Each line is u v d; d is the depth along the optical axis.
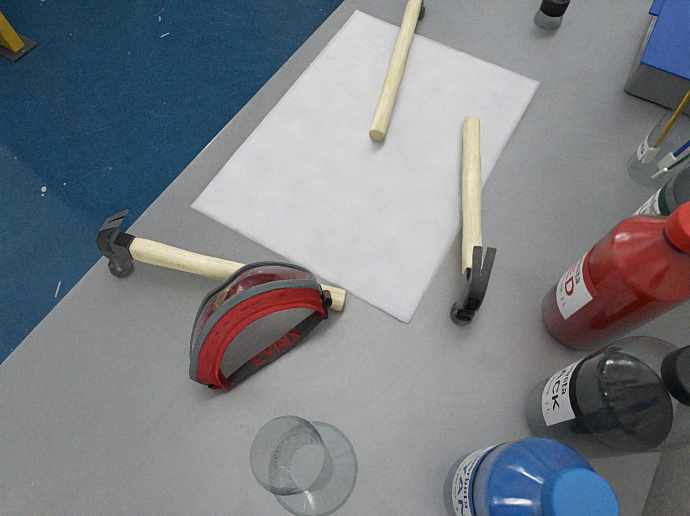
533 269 0.583
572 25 0.771
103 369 0.531
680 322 0.553
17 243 1.503
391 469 0.486
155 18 1.953
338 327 0.552
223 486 0.480
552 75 0.723
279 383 0.524
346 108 0.694
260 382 0.525
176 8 1.980
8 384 0.524
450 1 0.796
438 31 0.765
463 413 0.510
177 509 0.471
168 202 0.626
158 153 1.654
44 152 1.658
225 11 1.970
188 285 0.575
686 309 0.560
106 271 0.583
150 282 0.577
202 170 0.648
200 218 0.615
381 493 0.477
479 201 0.568
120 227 1.527
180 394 0.519
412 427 0.504
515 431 0.502
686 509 0.439
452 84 0.714
